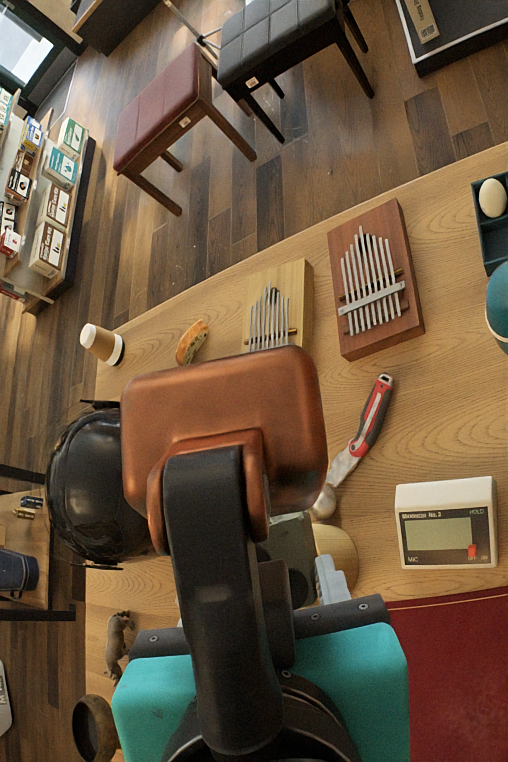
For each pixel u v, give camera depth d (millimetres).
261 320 794
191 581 99
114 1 3348
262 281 811
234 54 1722
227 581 99
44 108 4817
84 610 2351
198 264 2301
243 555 99
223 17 2729
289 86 2171
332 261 727
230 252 2172
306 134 2027
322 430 136
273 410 135
